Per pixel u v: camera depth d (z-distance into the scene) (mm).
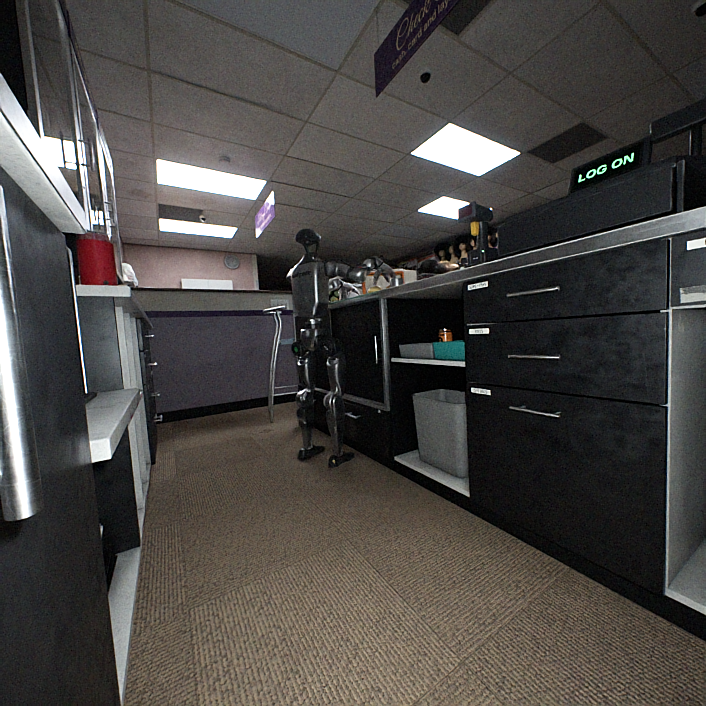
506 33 2135
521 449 943
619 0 1956
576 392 803
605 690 613
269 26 1994
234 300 3222
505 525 1097
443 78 2486
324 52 2199
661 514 681
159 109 2641
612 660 666
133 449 1157
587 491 800
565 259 808
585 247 745
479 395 1055
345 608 830
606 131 3307
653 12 2046
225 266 6885
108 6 1829
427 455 1409
